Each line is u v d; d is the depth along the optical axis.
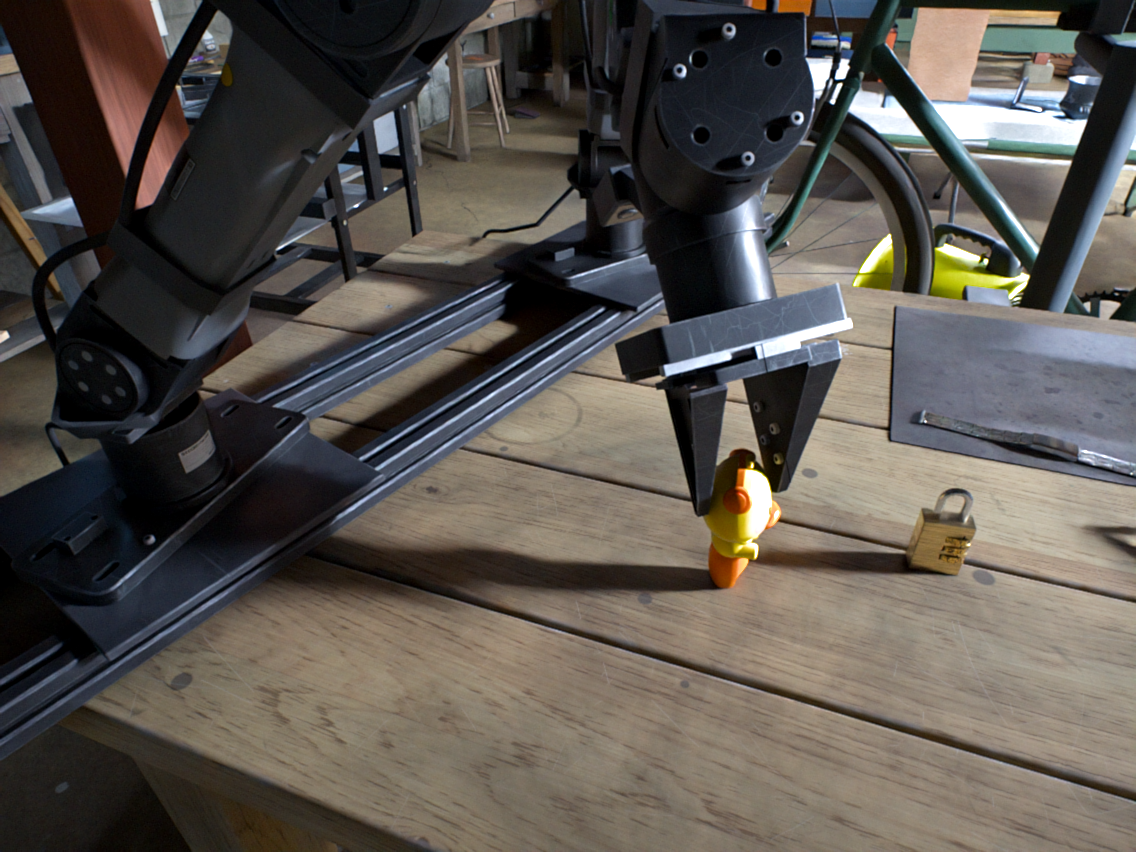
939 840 0.335
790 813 0.346
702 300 0.357
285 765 0.370
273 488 0.490
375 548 0.495
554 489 0.542
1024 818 0.343
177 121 0.726
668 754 0.371
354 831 0.354
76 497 0.486
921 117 1.182
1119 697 0.394
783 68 0.281
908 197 1.247
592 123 0.674
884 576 0.467
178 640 0.434
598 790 0.357
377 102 0.284
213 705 0.398
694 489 0.411
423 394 0.651
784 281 0.835
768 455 0.422
